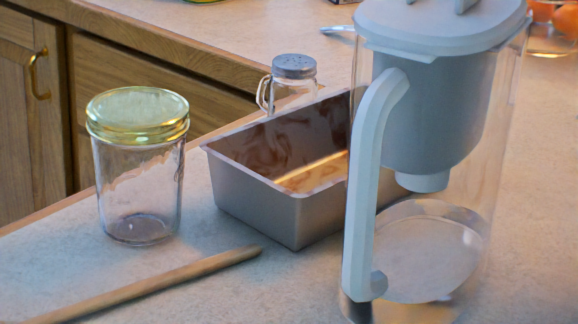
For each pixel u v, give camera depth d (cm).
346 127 108.3
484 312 83.8
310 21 146.1
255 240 92.1
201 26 142.0
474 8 72.8
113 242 90.6
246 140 97.8
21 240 90.2
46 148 170.9
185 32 139.5
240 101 136.8
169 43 138.4
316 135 105.1
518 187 103.7
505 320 82.9
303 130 103.4
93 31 148.2
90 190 98.8
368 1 73.0
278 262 89.0
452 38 67.2
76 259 87.9
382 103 66.0
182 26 141.6
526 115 120.0
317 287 85.9
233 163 90.8
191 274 85.3
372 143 66.1
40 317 78.3
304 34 141.1
